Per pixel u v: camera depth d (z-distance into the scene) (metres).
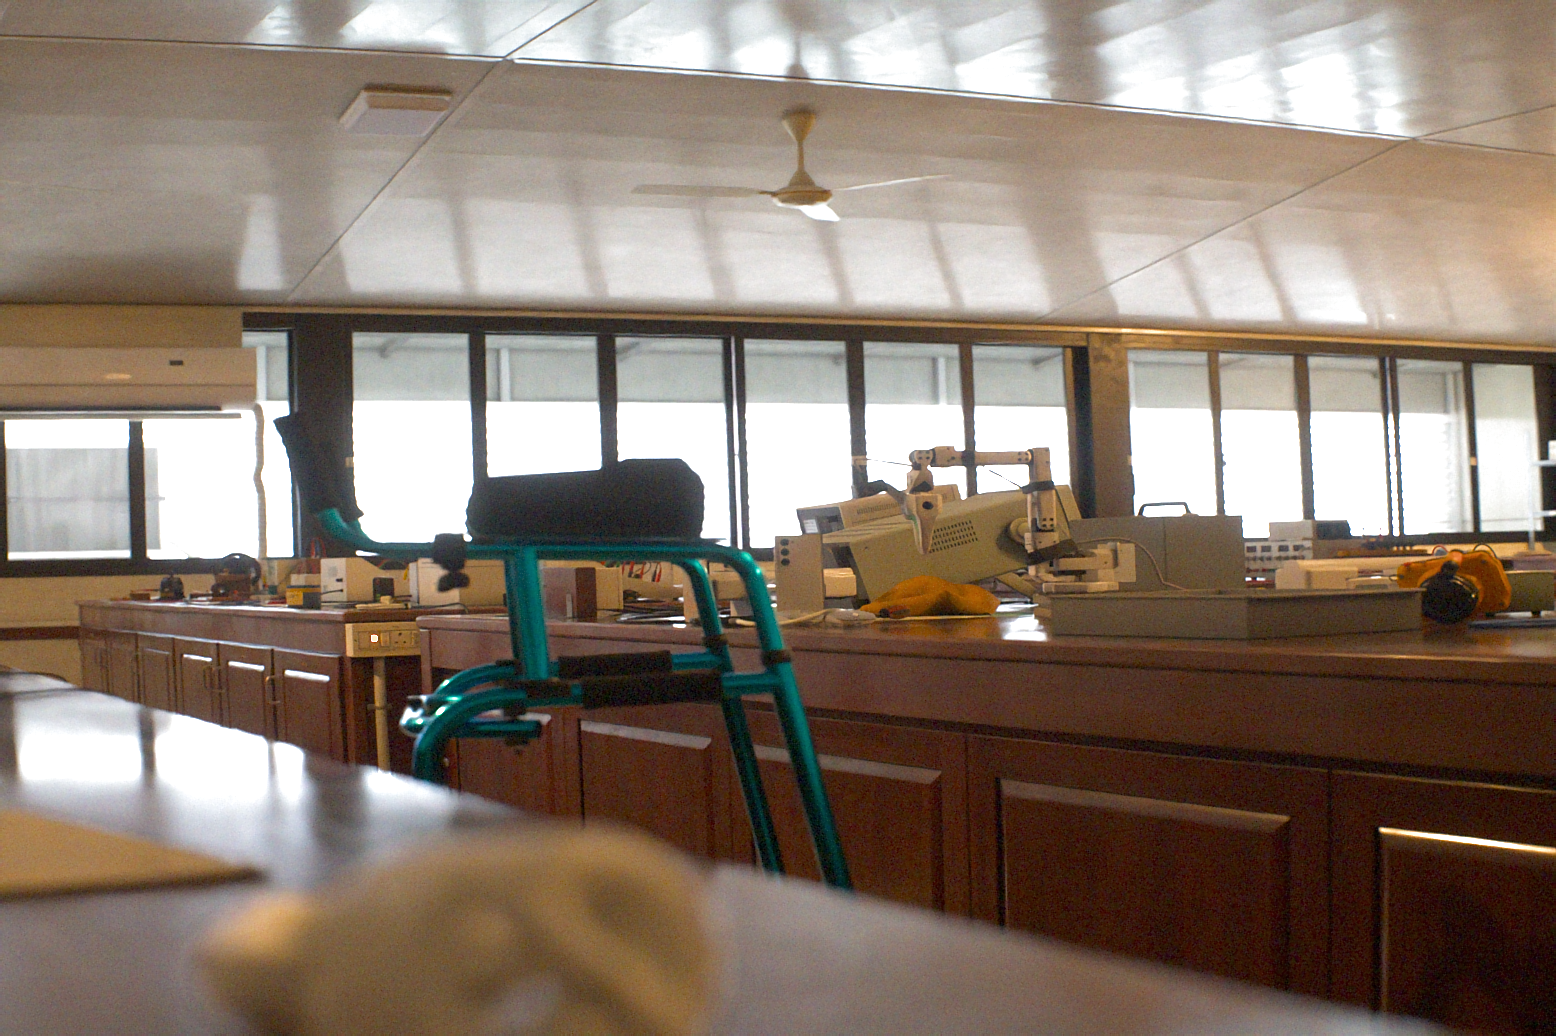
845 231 9.291
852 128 7.995
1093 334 11.360
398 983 0.322
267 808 0.837
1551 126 8.294
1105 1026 0.414
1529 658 1.724
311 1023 0.356
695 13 6.465
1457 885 1.828
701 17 6.517
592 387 11.418
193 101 7.040
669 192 7.673
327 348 9.654
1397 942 1.895
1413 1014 1.873
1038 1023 0.419
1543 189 9.449
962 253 9.783
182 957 0.505
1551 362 12.781
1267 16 6.563
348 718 4.937
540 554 1.757
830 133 8.029
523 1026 0.427
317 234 8.613
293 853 0.700
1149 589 3.330
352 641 4.854
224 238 8.528
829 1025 0.424
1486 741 1.774
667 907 0.342
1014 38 6.869
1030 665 2.391
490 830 0.760
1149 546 3.328
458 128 7.592
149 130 7.253
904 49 7.009
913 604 3.407
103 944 0.522
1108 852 2.297
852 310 10.604
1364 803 1.940
